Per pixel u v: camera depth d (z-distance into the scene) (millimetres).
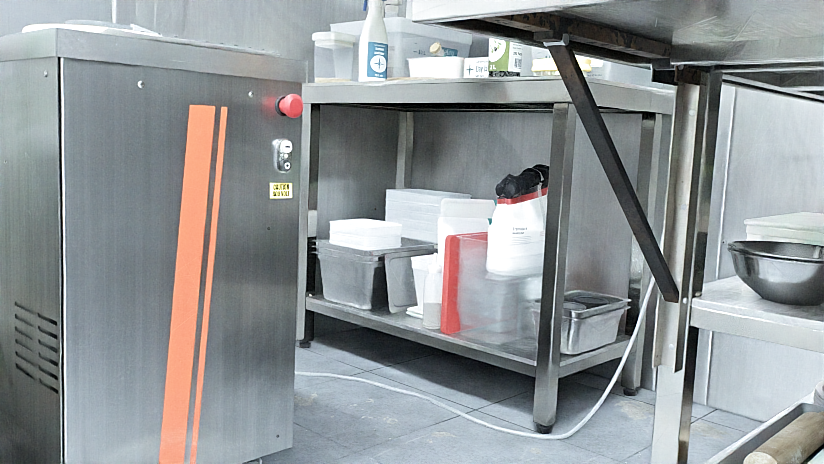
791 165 1872
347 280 2278
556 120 1726
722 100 1980
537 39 776
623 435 1821
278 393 1361
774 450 1179
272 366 1344
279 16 2331
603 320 1923
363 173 2656
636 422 1911
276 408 1361
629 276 2086
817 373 1857
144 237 1142
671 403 1087
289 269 1346
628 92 1840
